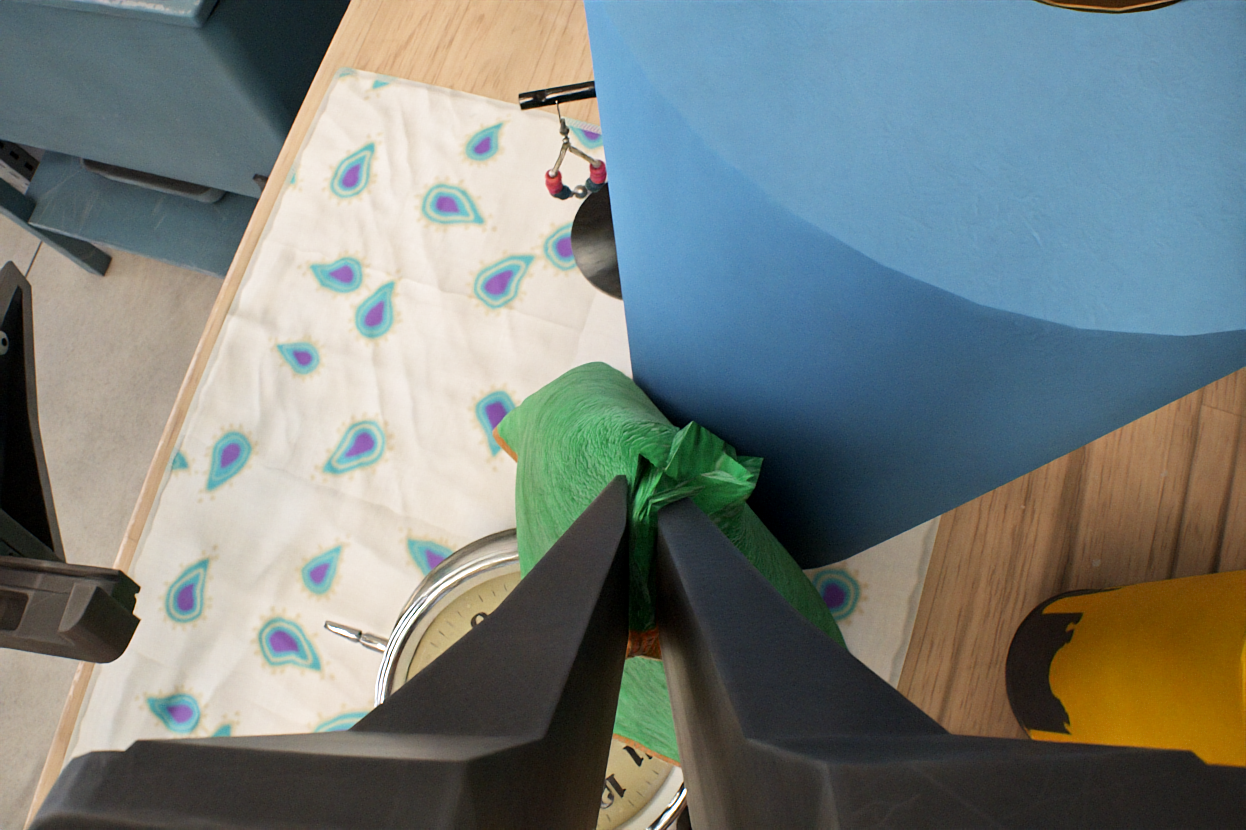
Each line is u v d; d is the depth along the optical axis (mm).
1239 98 81
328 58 434
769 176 86
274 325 403
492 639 86
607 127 124
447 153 410
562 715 79
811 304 100
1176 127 81
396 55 428
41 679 1332
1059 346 83
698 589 93
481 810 56
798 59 89
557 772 78
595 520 110
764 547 153
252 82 577
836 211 84
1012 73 85
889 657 333
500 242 396
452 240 399
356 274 402
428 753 56
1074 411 103
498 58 419
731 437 176
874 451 139
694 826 99
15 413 215
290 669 366
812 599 193
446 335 389
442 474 375
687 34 91
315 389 392
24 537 182
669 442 119
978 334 86
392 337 393
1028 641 312
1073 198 81
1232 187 79
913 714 70
